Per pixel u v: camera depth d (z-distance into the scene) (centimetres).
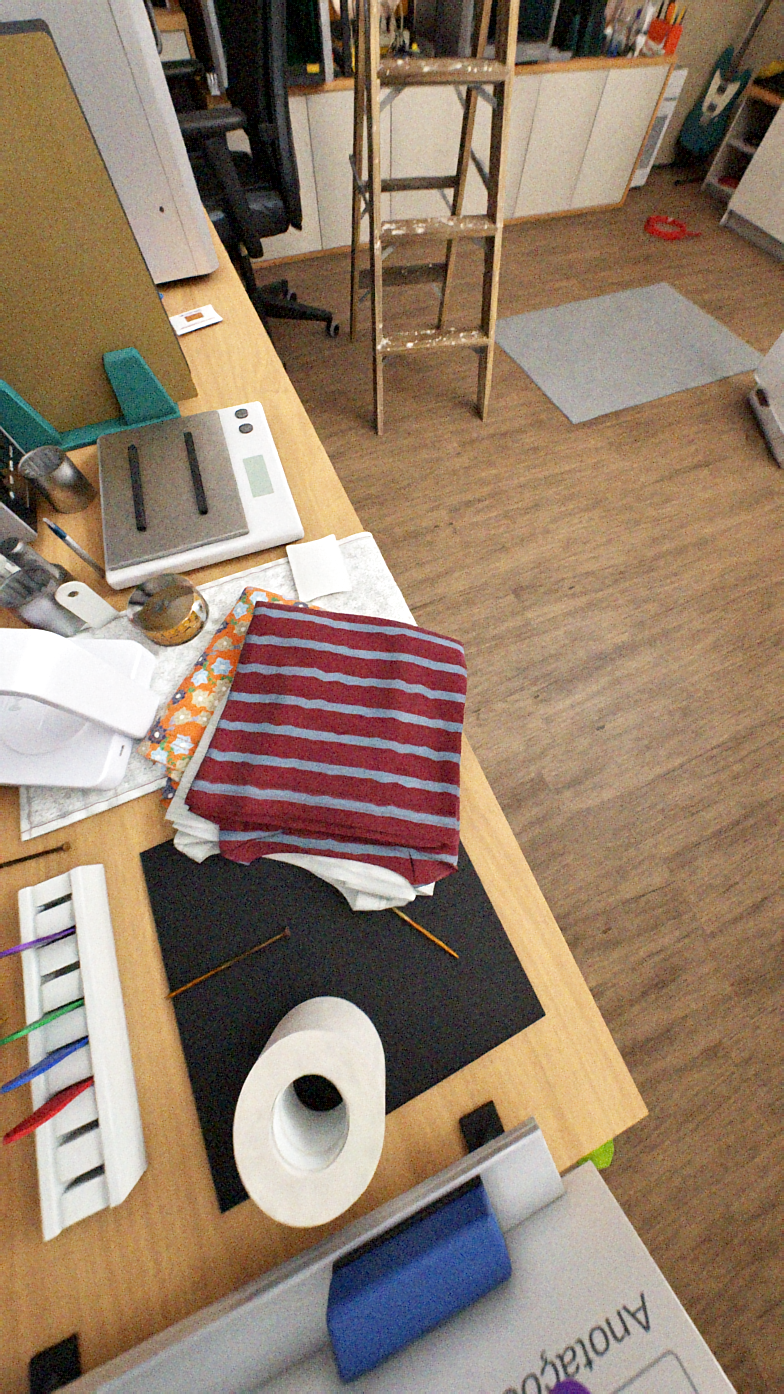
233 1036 25.1
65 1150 21.5
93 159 31.2
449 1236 17.7
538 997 26.5
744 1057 84.6
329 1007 24.4
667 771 109.3
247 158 142.9
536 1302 16.2
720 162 256.6
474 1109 24.2
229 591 38.3
